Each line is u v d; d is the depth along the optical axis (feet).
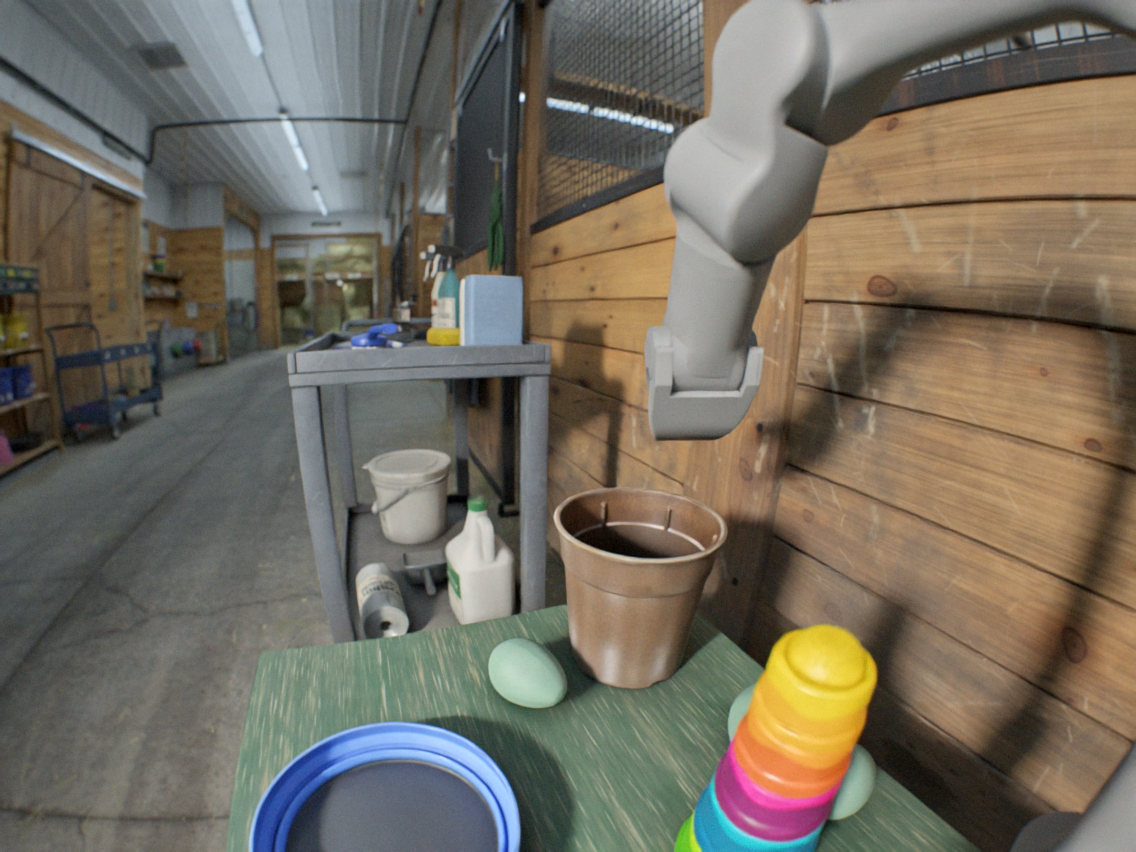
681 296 0.981
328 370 2.364
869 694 0.569
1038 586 1.197
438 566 3.902
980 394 1.416
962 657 1.461
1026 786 1.088
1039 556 1.203
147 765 2.216
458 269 9.094
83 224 9.972
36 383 8.337
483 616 3.350
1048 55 0.862
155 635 3.524
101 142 10.231
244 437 10.396
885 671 1.809
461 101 8.180
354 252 52.577
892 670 1.774
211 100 13.343
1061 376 1.119
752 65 0.579
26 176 6.892
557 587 5.047
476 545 3.322
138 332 14.787
